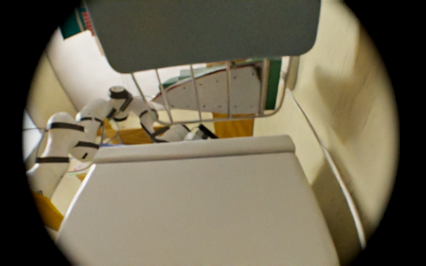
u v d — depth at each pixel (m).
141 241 0.239
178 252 0.224
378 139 0.228
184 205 0.278
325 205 0.396
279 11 0.227
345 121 0.310
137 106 0.886
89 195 0.310
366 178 0.257
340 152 0.333
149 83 2.130
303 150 0.516
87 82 2.099
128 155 0.385
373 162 0.241
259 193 0.279
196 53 0.273
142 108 0.878
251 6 0.224
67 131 0.585
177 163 0.350
